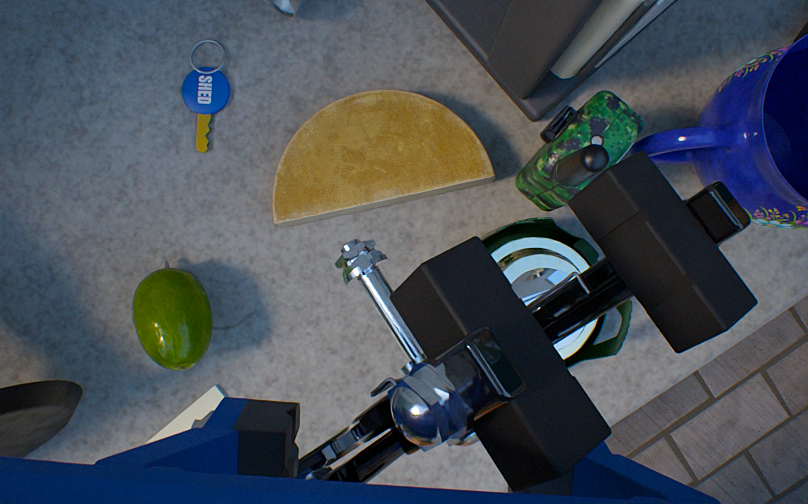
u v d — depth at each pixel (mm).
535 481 104
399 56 461
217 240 460
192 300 421
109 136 463
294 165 431
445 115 433
